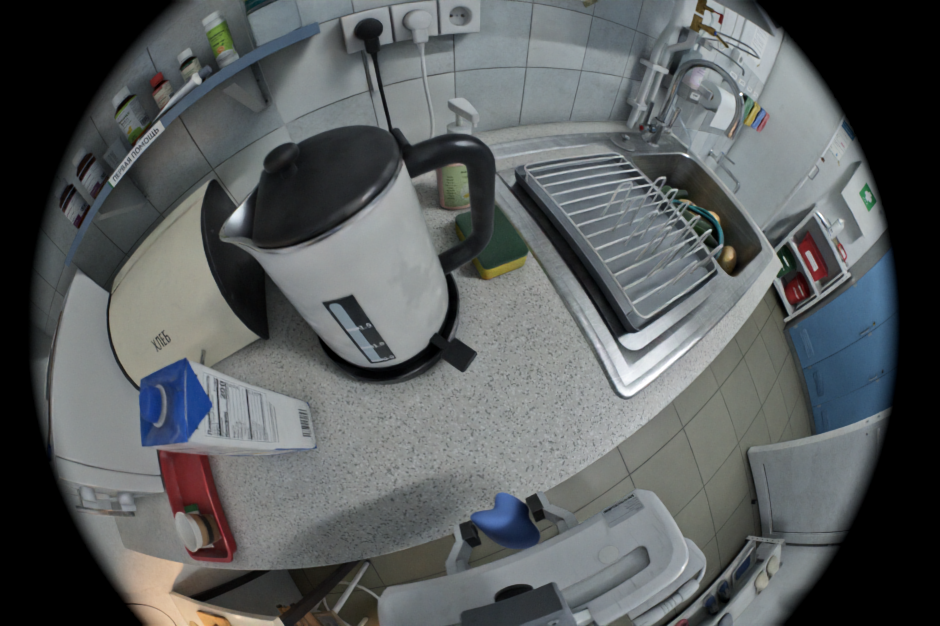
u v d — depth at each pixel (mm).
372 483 267
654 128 463
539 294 350
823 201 542
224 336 283
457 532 171
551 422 291
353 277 160
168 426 103
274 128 299
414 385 309
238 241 129
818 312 773
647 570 86
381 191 136
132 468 158
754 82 324
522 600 60
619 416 290
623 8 218
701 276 363
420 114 411
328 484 264
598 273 339
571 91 446
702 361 310
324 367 317
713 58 292
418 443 285
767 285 365
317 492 259
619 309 325
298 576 790
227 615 190
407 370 295
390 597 119
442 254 296
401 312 218
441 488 267
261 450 190
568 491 982
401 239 171
